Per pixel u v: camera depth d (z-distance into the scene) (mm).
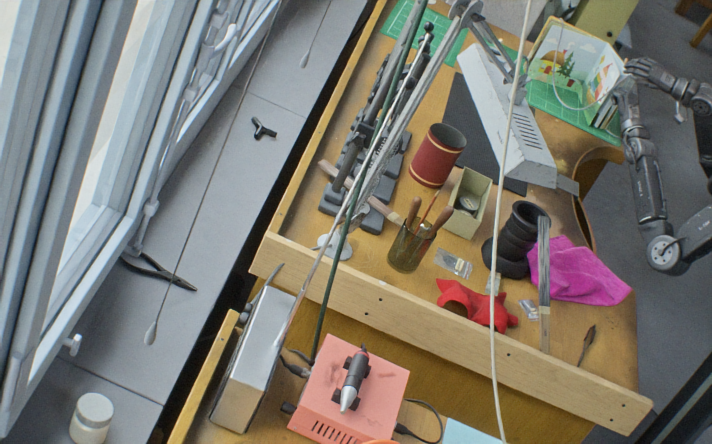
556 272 2240
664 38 6786
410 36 1540
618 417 1996
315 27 2898
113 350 1730
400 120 1866
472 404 2157
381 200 2209
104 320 1773
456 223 2220
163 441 2688
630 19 6795
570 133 2823
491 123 2224
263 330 1625
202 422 1583
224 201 2152
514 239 2146
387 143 1892
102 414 1535
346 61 3543
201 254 2001
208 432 1573
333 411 1615
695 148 5598
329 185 2135
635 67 2755
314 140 2243
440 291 2065
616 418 1999
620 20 3204
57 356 1675
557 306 2179
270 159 2329
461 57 2433
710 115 2725
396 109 2042
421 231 1983
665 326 4131
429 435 1750
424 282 2067
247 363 1557
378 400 1671
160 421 2720
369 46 2752
